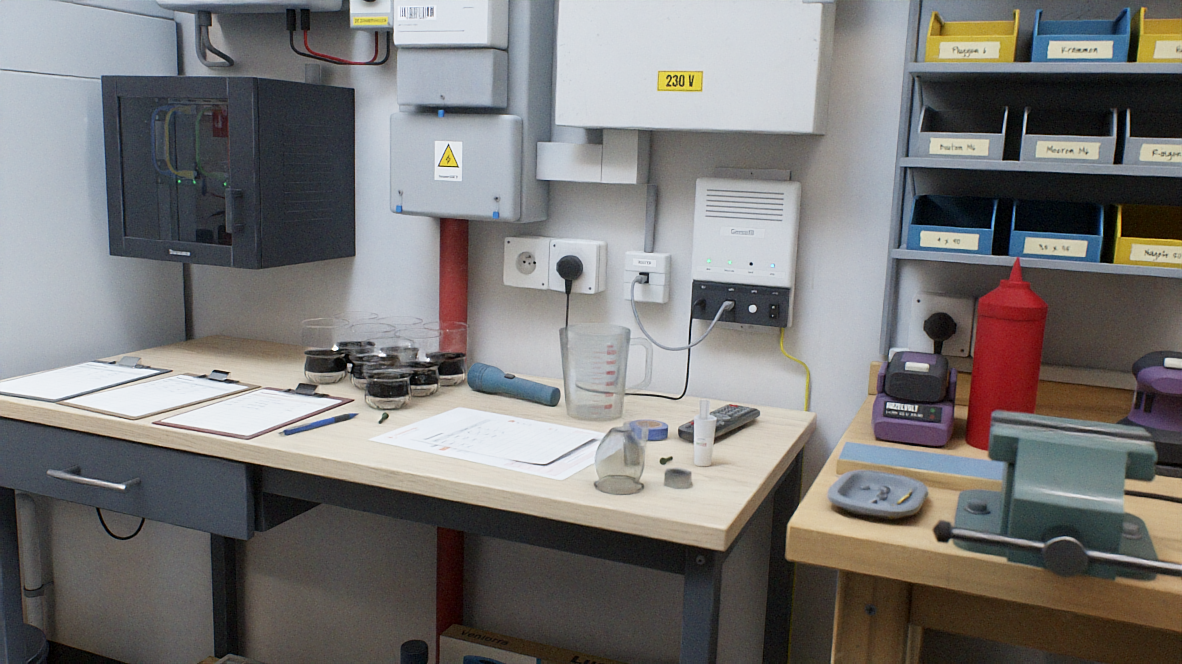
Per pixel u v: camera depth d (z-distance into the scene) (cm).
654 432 137.5
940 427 124.2
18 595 159.6
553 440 135.6
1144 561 76.2
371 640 199.1
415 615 194.0
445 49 156.4
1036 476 82.2
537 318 174.4
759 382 160.9
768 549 164.5
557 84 154.6
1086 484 80.8
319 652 204.7
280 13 185.4
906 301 150.3
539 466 124.8
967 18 140.4
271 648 209.6
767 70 142.1
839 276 153.6
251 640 211.4
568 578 179.8
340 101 178.1
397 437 134.9
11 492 156.7
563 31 152.9
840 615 102.4
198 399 149.5
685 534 108.7
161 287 194.9
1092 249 124.5
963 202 143.0
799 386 158.5
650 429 137.3
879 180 149.2
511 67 158.4
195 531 212.9
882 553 94.7
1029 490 81.5
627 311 167.8
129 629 225.1
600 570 177.0
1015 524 81.6
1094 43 121.0
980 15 139.7
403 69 159.6
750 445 137.5
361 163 183.5
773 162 154.8
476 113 161.9
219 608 205.4
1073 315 141.9
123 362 169.6
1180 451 116.5
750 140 155.7
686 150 159.8
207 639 216.3
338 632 202.0
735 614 168.4
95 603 228.1
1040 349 122.6
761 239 153.1
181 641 219.4
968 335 143.0
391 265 184.3
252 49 188.9
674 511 111.1
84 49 173.6
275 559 205.5
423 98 159.0
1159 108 133.1
